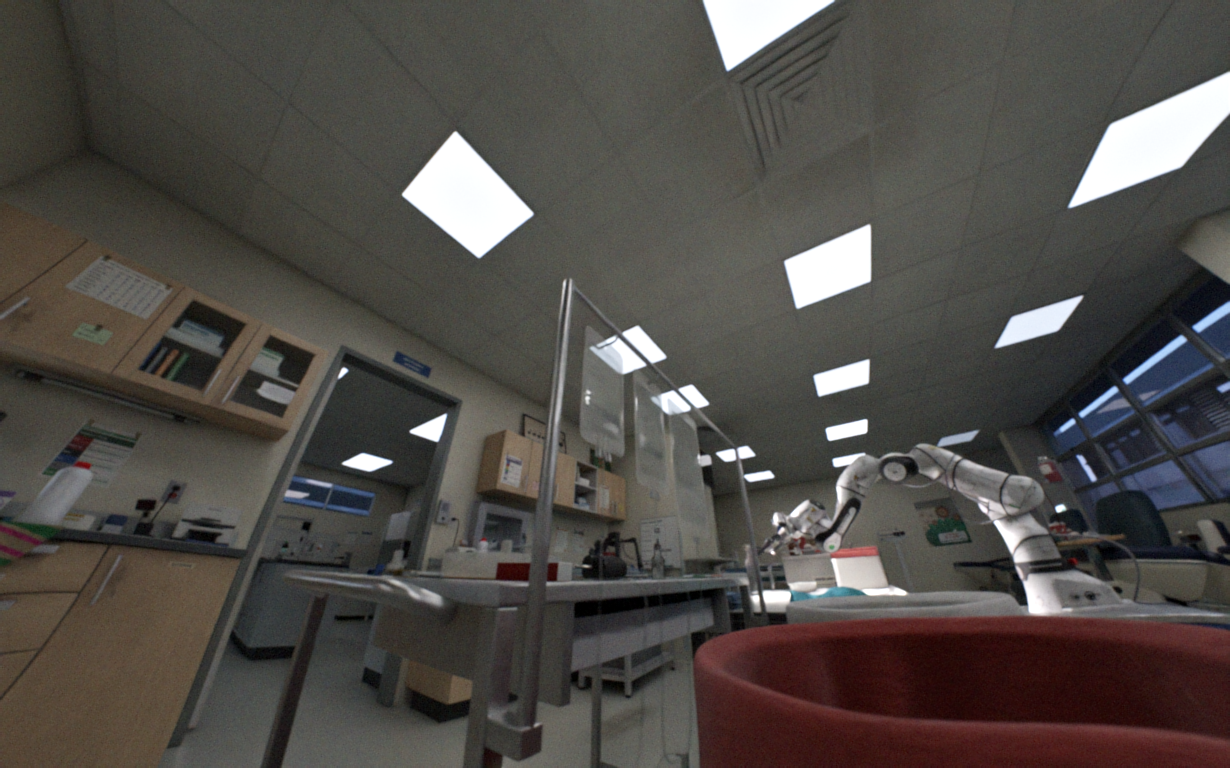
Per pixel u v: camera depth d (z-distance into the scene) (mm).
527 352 3213
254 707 1715
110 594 972
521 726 226
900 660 320
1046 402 4276
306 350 1952
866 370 3512
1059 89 1330
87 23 1090
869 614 439
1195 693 166
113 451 1335
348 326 2477
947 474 1042
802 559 2011
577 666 405
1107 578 1769
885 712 303
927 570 5792
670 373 3566
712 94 1464
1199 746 75
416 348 2928
